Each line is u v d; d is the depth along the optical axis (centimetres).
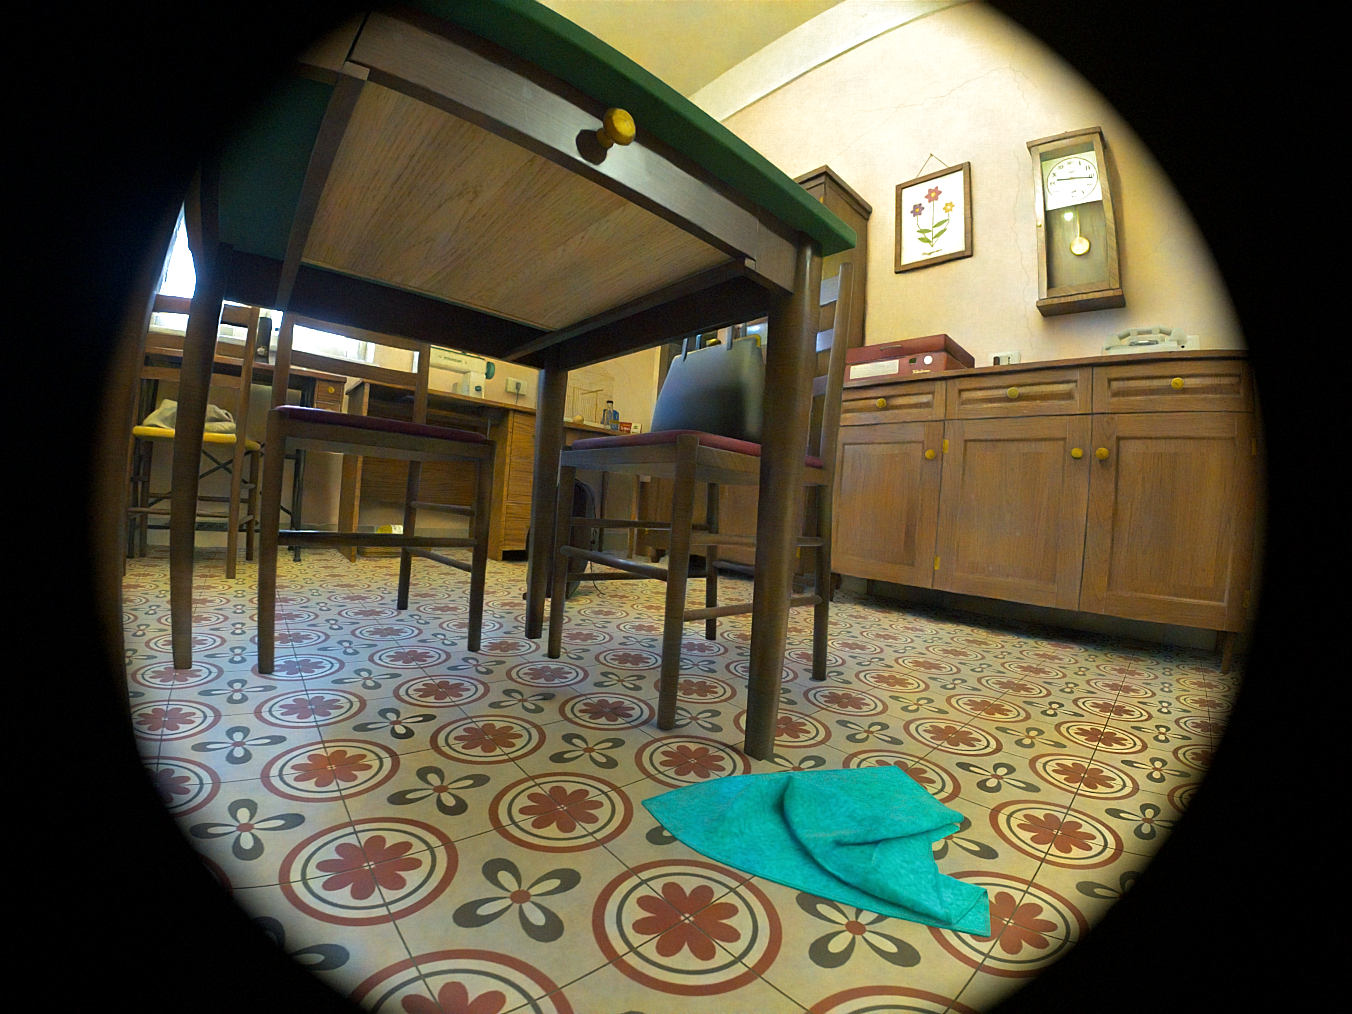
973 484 164.9
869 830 49.8
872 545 190.2
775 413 69.1
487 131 40.8
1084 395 141.0
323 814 46.4
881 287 240.3
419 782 55.4
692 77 334.7
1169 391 124.4
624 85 43.5
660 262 64.8
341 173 46.4
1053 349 184.7
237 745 55.6
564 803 54.9
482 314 108.3
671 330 89.5
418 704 76.7
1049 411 148.3
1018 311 194.5
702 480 120.4
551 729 73.3
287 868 37.6
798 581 109.0
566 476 105.5
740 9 272.7
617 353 101.6
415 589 163.7
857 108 251.3
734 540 84.6
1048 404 148.6
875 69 242.9
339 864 39.9
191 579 75.0
